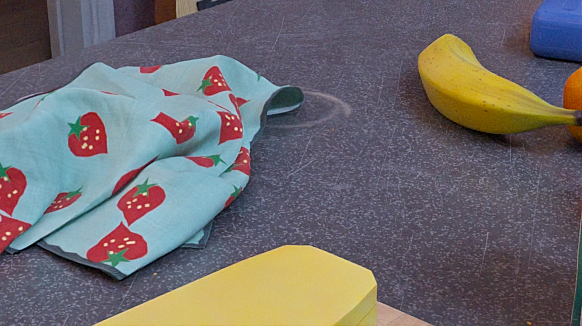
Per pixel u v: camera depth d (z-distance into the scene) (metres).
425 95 0.813
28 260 0.610
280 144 0.740
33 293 0.581
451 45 0.799
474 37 0.921
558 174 0.701
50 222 0.628
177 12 3.201
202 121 0.681
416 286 0.587
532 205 0.665
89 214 0.633
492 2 1.001
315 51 0.893
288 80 0.839
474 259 0.611
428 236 0.633
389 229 0.640
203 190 0.629
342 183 0.691
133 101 0.657
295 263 0.462
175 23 0.952
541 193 0.679
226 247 0.622
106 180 0.640
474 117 0.740
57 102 0.662
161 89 0.785
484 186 0.687
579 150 0.732
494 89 0.730
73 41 3.376
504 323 0.557
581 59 0.865
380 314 0.534
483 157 0.723
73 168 0.664
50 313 0.565
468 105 0.738
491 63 0.869
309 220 0.649
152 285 0.588
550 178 0.696
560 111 0.712
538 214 0.655
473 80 0.743
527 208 0.662
